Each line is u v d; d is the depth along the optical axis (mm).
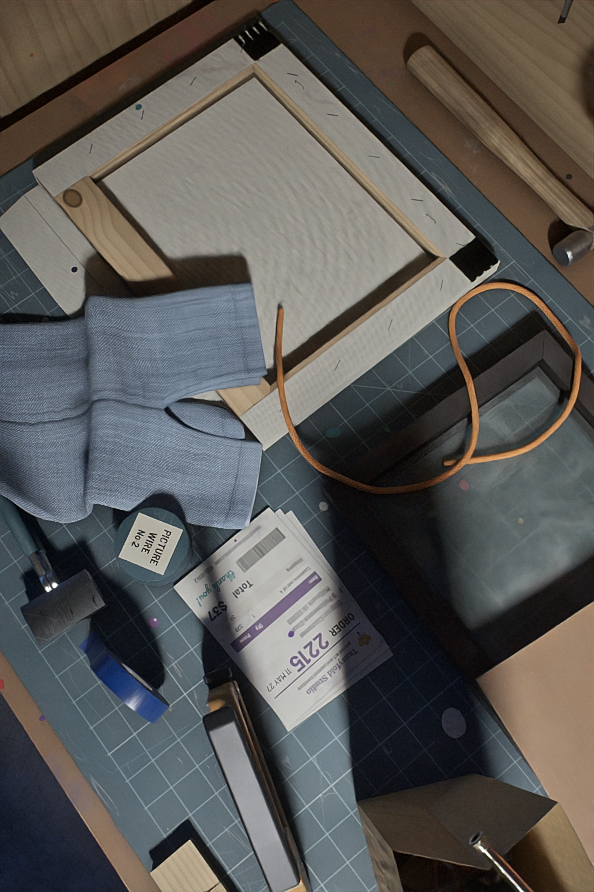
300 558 744
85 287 824
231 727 577
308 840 680
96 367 747
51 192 836
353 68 897
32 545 717
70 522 751
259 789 582
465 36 886
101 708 711
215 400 789
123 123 858
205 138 873
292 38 909
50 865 1502
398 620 730
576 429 778
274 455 774
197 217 846
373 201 849
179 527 727
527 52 824
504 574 740
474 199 849
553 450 773
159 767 697
